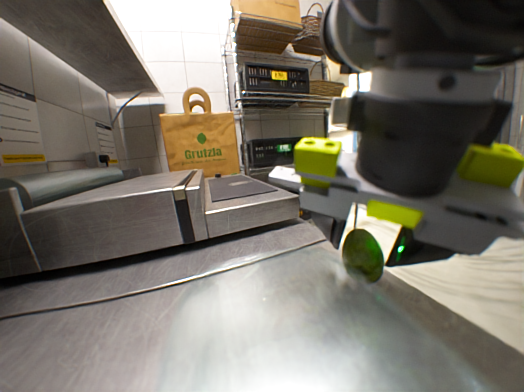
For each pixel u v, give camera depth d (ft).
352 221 7.199
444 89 0.170
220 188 1.372
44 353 0.308
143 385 0.279
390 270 4.062
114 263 0.737
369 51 0.323
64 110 1.592
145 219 0.728
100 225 0.665
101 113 2.392
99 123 2.305
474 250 0.274
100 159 2.035
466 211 0.261
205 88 3.406
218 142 2.526
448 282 3.290
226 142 2.566
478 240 0.260
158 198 0.732
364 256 0.456
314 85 3.179
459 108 0.168
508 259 3.360
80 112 1.882
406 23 0.164
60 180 0.943
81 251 0.651
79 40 1.252
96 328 0.403
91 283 0.595
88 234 0.652
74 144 1.747
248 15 2.438
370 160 0.300
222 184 1.569
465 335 0.287
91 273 0.660
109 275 0.648
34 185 0.740
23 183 0.681
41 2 0.798
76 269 0.687
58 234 0.606
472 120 0.171
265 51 3.468
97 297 0.523
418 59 0.194
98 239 0.670
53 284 0.574
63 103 1.574
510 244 3.857
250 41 3.077
